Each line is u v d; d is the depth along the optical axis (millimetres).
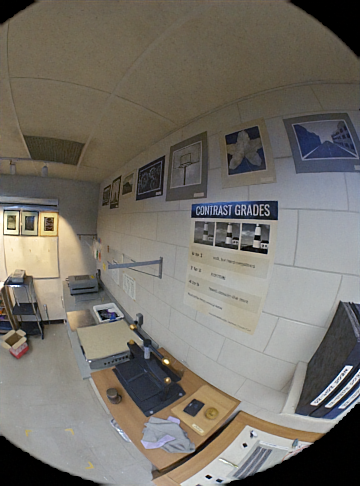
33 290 1687
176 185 850
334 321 180
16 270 1409
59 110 544
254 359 402
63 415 378
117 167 1624
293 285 359
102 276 2093
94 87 441
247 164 513
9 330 1090
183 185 806
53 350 1277
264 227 465
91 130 831
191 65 334
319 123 228
